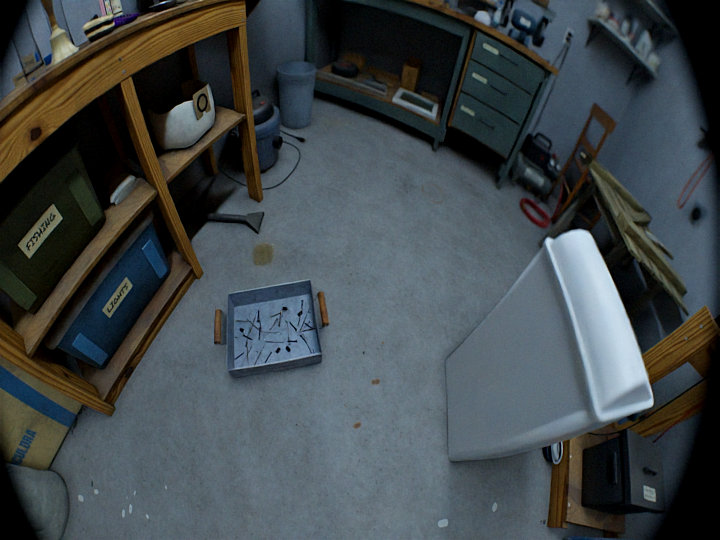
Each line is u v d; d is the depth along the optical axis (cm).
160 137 69.9
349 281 108.3
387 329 98.2
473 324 103.4
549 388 37.1
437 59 183.9
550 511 57.1
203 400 73.1
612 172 122.9
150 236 71.8
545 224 153.7
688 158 49.6
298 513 59.8
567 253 39.2
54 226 36.1
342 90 187.7
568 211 116.9
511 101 127.2
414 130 197.3
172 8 45.1
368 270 112.7
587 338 30.6
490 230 140.9
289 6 140.9
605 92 113.3
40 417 38.0
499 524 58.4
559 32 114.6
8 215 22.1
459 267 120.6
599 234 131.8
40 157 30.6
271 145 133.9
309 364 86.7
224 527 52.9
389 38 192.0
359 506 63.0
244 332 89.6
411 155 172.6
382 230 127.2
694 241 45.7
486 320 67.7
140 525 44.7
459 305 108.2
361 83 190.7
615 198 80.0
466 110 148.2
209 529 51.4
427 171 164.2
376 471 69.5
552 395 35.9
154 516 48.0
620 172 113.1
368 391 84.2
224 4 58.5
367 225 127.7
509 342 54.4
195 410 70.6
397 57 200.1
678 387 42.3
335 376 85.9
